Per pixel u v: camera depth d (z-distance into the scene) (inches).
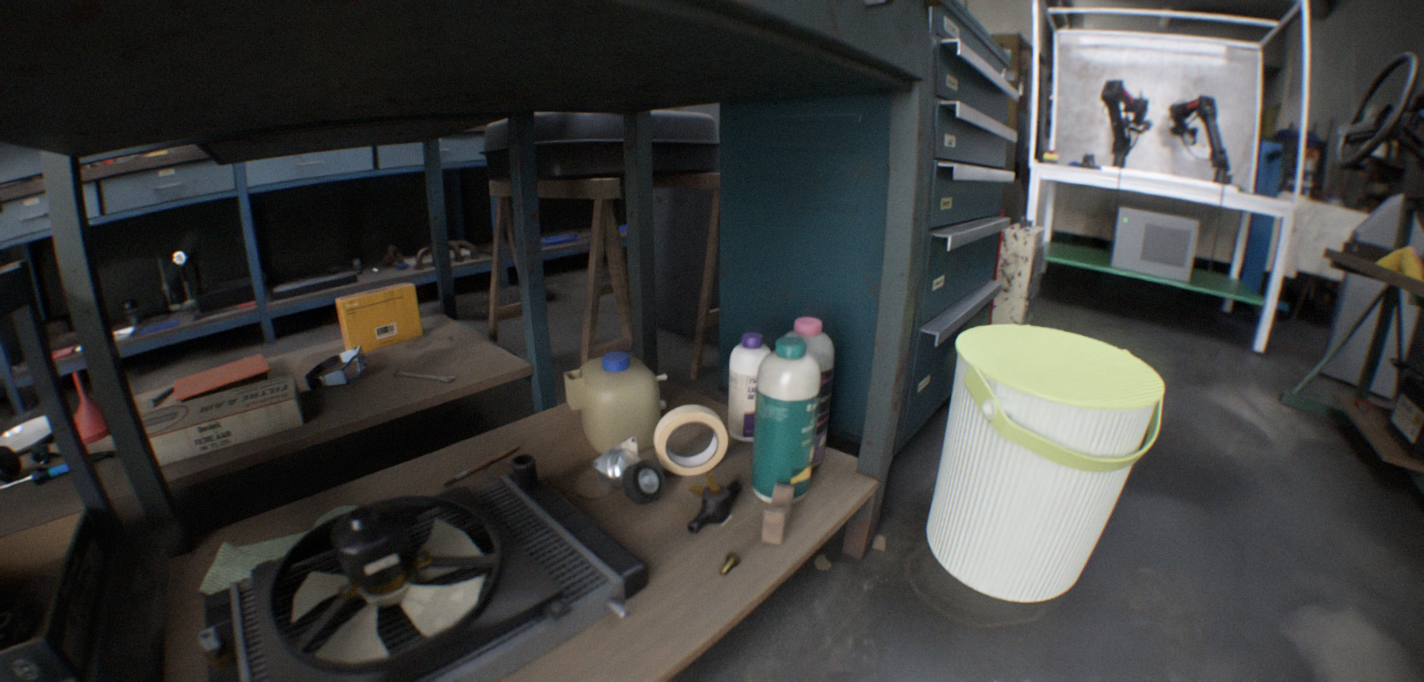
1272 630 17.38
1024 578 25.16
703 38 14.02
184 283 76.56
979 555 26.79
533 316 40.25
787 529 25.40
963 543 27.82
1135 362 25.19
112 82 7.58
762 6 12.62
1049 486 23.00
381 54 12.31
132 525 28.57
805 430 25.81
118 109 9.81
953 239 29.58
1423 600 11.95
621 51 15.55
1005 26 166.91
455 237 119.49
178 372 60.84
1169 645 19.66
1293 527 24.36
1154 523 29.71
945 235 29.23
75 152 12.79
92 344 15.54
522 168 36.54
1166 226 73.42
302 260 94.28
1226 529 26.83
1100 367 24.78
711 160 55.41
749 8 12.39
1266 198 53.54
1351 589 16.66
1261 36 169.31
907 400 33.26
